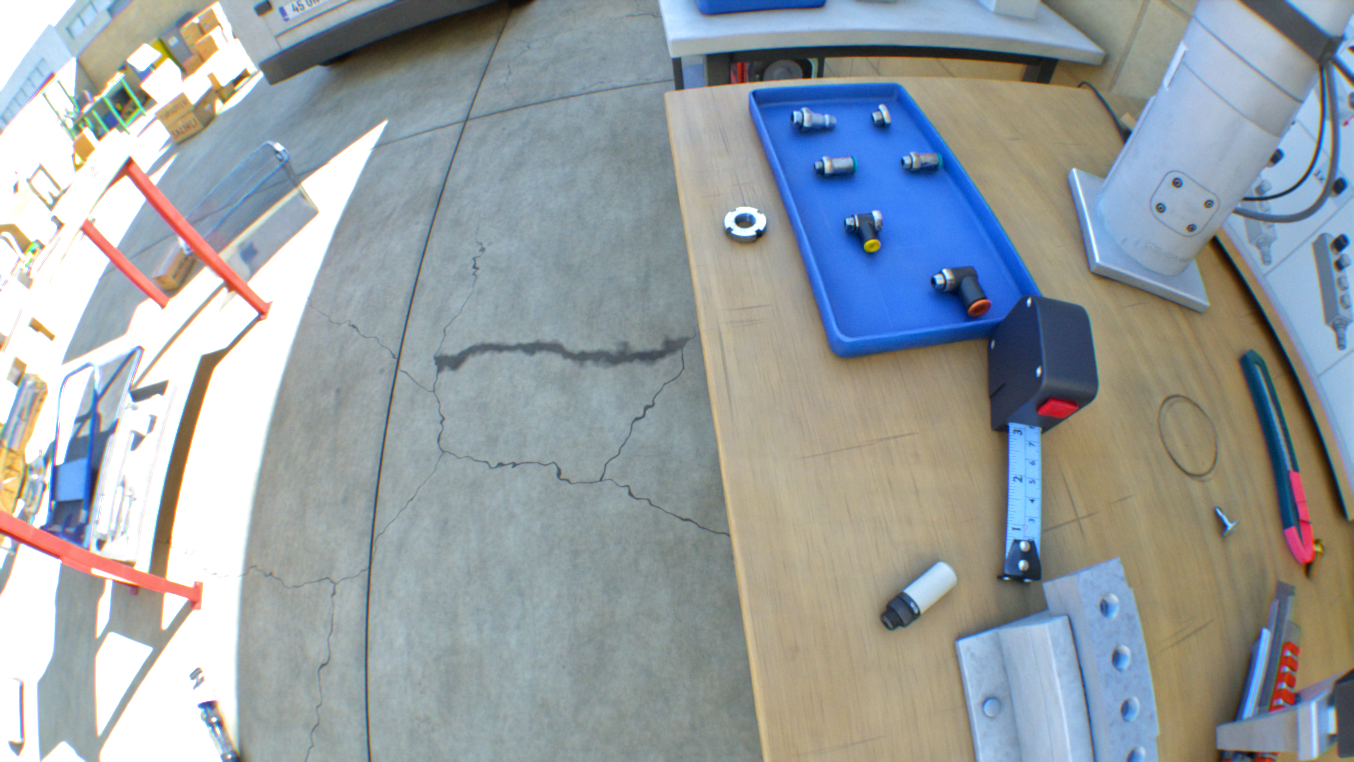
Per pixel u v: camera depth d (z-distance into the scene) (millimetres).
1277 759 111
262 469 1231
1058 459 234
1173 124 208
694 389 1266
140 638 927
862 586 215
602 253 1521
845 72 1523
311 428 1291
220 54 3031
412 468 1208
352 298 1538
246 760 789
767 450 252
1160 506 212
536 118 1968
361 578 1064
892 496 235
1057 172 349
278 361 1434
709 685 925
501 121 1990
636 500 1136
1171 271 270
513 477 1182
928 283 293
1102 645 138
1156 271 275
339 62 2836
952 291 284
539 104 2029
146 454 1016
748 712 892
